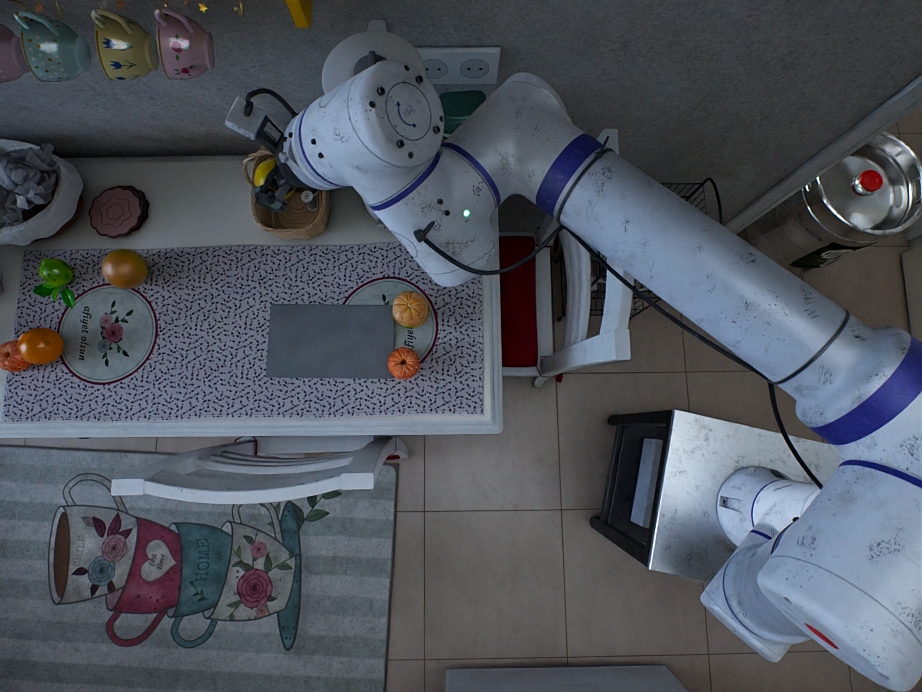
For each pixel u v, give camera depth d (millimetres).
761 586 494
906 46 848
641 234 541
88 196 1109
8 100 962
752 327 511
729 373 1804
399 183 539
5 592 1666
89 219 1100
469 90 895
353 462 917
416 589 1680
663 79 931
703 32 818
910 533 425
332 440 1313
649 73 915
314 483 847
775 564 480
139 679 1625
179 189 1112
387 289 1076
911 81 936
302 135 556
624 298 902
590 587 1683
